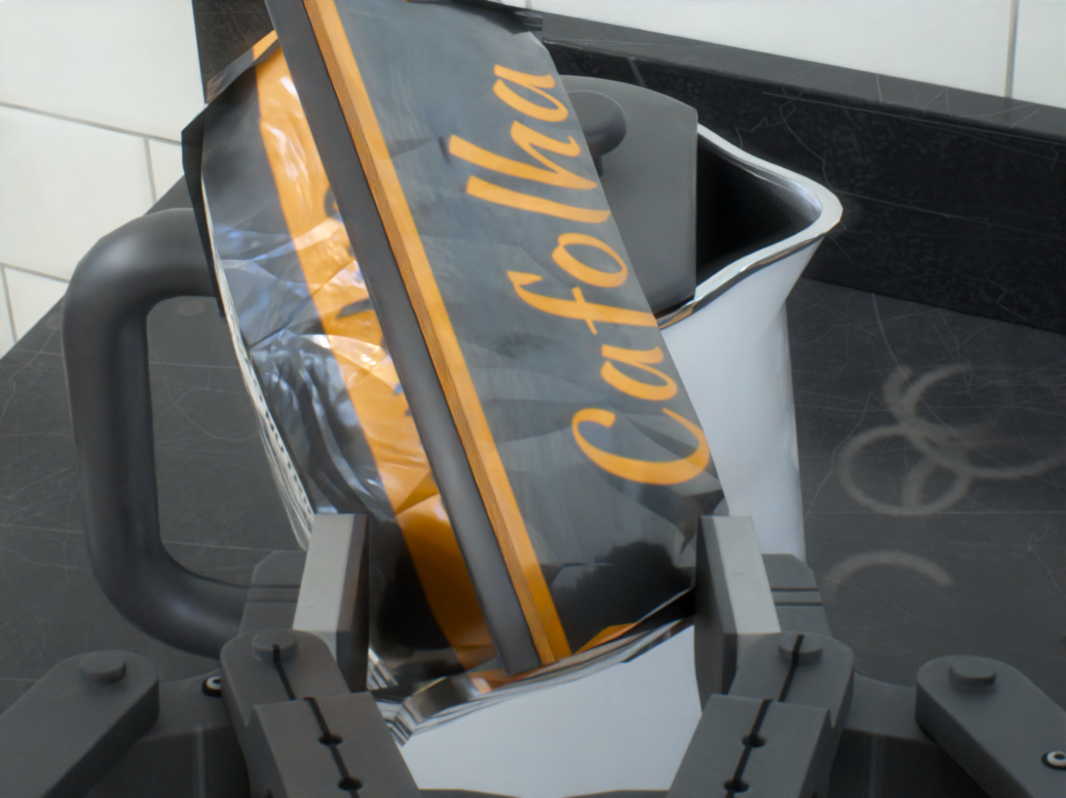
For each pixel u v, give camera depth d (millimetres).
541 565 283
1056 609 771
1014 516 811
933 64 894
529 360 299
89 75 1084
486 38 324
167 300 942
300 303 311
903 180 895
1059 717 242
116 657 251
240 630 272
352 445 306
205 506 833
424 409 280
